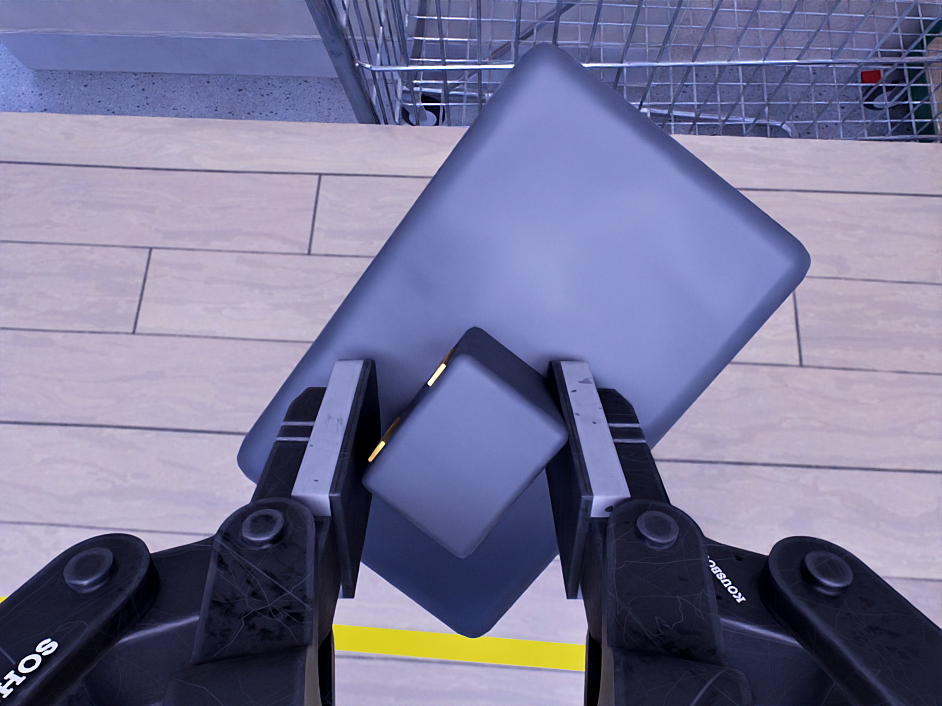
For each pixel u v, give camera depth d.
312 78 1.459
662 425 0.122
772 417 0.424
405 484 0.095
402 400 0.124
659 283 0.116
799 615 0.068
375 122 0.609
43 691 0.060
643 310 0.117
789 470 0.415
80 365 0.448
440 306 0.120
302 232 0.470
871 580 0.070
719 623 0.066
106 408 0.439
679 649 0.063
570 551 0.091
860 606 0.068
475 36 1.300
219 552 0.073
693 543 0.075
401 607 0.399
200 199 0.480
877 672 0.061
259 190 0.481
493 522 0.096
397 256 0.120
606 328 0.119
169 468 0.427
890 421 0.421
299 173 0.484
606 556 0.073
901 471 0.413
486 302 0.119
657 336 0.118
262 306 0.456
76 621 0.065
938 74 1.242
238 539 0.075
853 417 0.423
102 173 0.488
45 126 0.501
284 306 0.455
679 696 0.054
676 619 0.066
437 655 0.391
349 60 0.524
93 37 1.351
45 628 0.064
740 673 0.057
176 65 1.425
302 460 0.088
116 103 1.456
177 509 0.419
